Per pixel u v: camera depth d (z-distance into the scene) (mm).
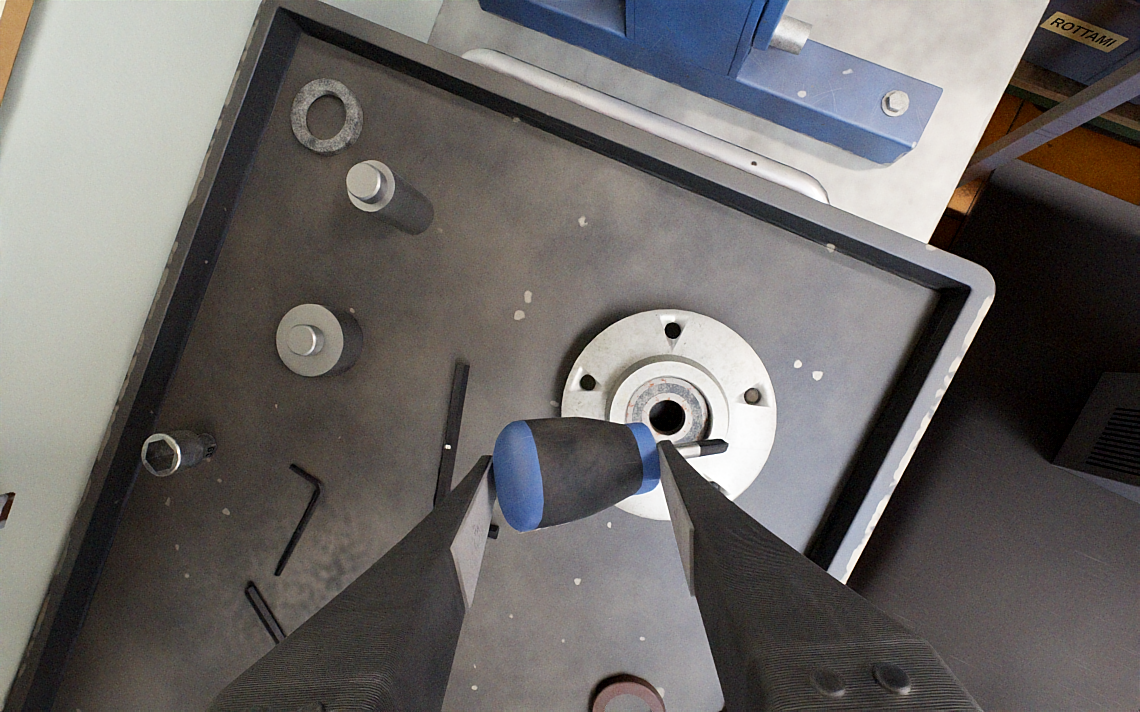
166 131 275
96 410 306
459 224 298
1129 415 815
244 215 315
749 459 264
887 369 271
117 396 315
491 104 291
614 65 424
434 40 443
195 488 327
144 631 336
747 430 263
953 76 392
